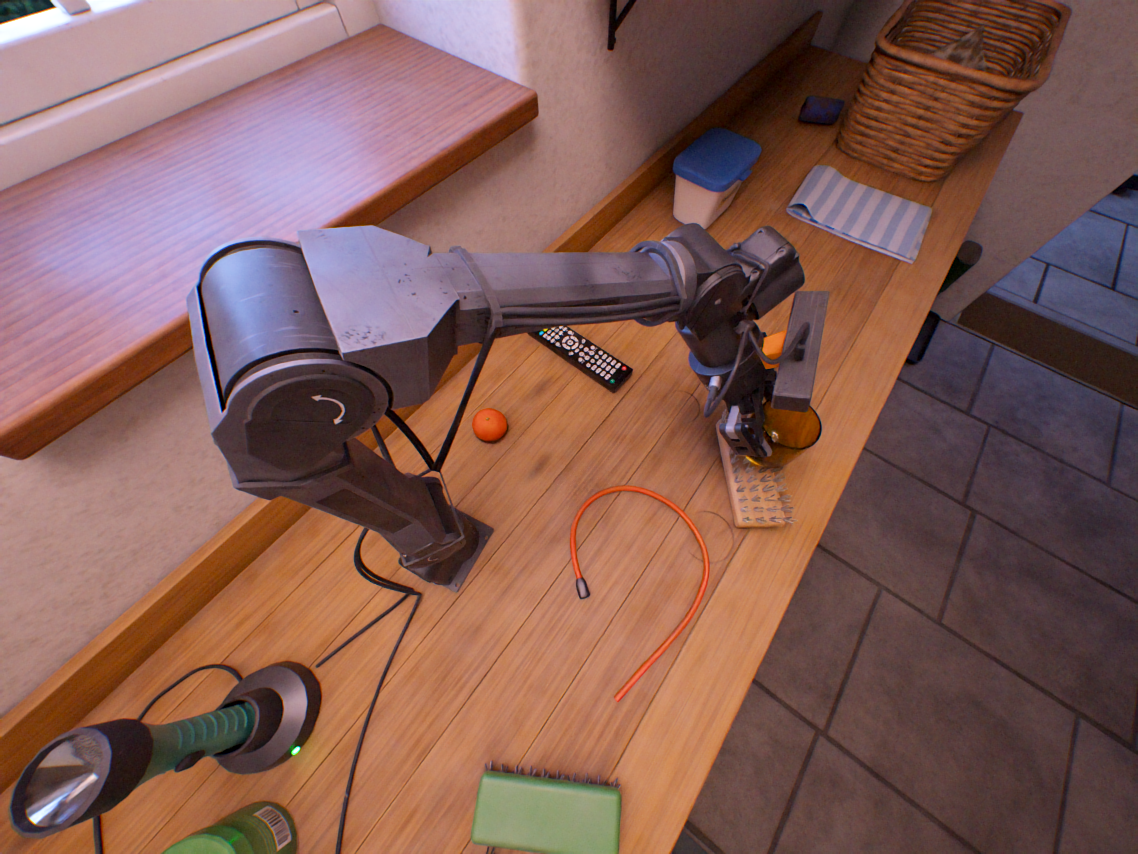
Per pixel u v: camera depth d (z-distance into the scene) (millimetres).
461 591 515
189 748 339
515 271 210
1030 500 1527
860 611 1346
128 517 387
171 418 369
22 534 328
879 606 1353
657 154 820
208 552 464
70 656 418
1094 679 1272
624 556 538
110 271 332
